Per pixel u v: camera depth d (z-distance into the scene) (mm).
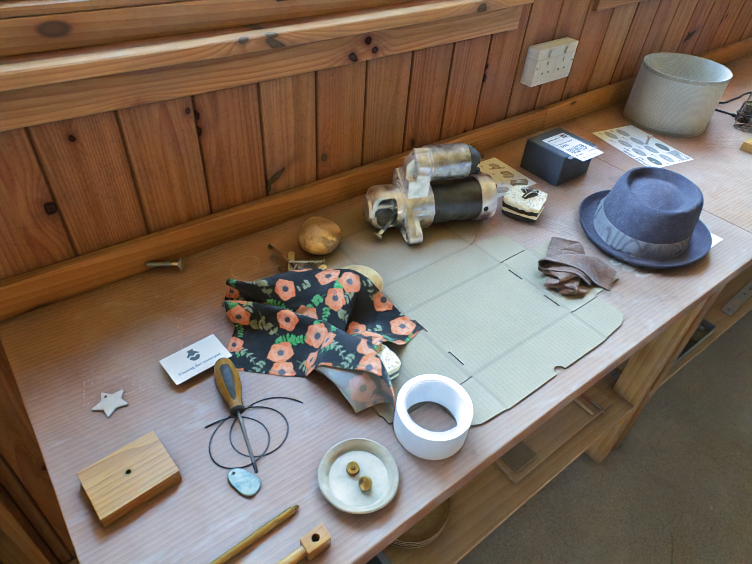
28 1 688
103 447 687
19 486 1061
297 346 819
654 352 1374
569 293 957
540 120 1444
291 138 996
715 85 1408
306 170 1061
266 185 1024
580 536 1512
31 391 743
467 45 1146
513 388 795
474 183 1060
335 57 945
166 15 772
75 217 832
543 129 1480
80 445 687
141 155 841
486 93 1272
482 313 911
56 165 774
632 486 1637
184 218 950
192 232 955
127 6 741
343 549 611
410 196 1012
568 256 987
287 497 652
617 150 1411
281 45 850
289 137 992
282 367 798
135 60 733
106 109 761
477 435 734
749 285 1910
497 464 1318
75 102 733
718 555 1503
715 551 1511
